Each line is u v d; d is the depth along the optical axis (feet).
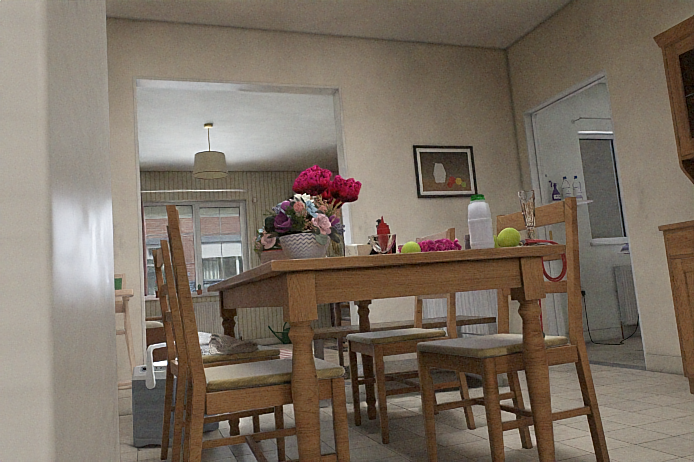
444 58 16.030
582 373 6.252
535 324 5.592
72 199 0.439
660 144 11.897
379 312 14.329
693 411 8.592
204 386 4.888
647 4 12.074
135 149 12.954
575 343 6.280
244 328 28.357
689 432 7.499
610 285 19.284
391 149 15.082
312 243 5.196
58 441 0.330
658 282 12.068
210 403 4.905
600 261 19.289
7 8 0.340
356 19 14.227
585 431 7.955
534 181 15.883
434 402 9.786
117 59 13.104
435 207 15.270
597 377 12.096
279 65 14.382
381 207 14.752
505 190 16.077
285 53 14.481
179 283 4.945
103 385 0.663
